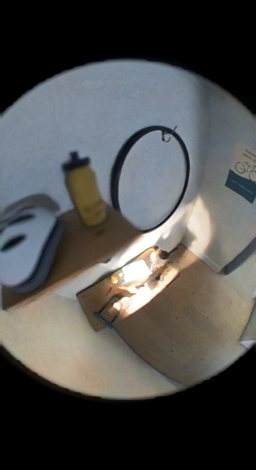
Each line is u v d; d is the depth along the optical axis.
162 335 0.788
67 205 0.312
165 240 1.194
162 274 0.757
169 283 1.324
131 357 0.498
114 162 0.320
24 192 0.187
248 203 0.548
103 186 0.356
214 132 0.460
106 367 0.202
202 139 0.505
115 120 0.209
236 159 0.450
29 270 0.116
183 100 0.187
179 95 0.155
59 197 0.277
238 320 0.460
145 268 0.752
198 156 0.615
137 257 0.950
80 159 0.144
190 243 1.643
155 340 0.748
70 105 0.101
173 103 0.204
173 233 1.252
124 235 0.223
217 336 0.472
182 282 1.305
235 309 0.653
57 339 0.205
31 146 0.125
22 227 0.113
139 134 0.262
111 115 0.189
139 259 0.879
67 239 0.226
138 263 0.788
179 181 0.649
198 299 1.051
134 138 0.266
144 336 0.814
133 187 0.445
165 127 0.283
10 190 0.147
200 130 0.422
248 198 0.527
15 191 0.162
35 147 0.136
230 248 0.951
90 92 0.087
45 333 0.179
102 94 0.110
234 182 0.615
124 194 0.439
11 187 0.146
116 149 0.290
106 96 0.121
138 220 0.615
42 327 0.195
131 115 0.215
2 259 0.076
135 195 0.482
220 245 1.102
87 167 0.170
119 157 0.293
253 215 0.525
